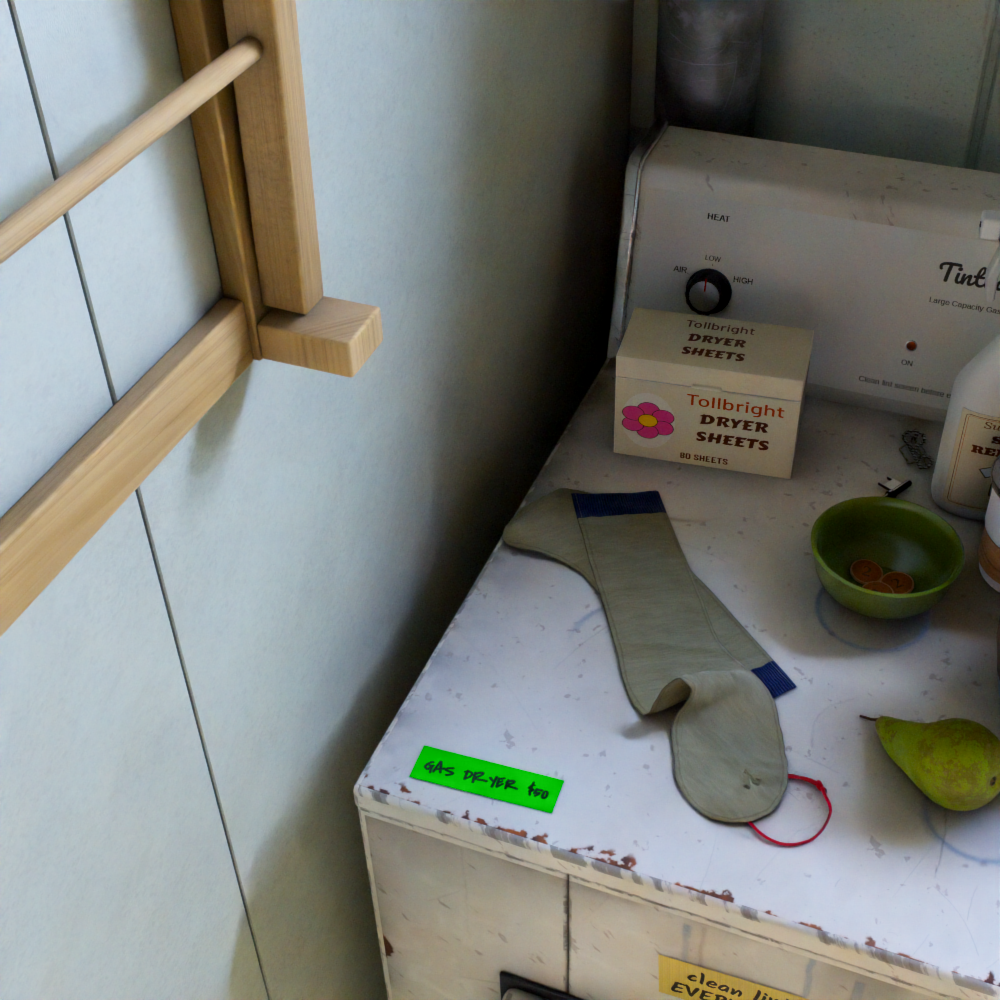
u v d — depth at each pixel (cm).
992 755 87.2
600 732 96.1
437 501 114.2
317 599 96.3
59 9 58.4
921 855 87.8
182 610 79.2
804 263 120.1
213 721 85.8
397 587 110.1
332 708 103.2
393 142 91.4
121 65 63.1
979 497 109.7
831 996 87.8
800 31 130.1
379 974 127.8
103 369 67.4
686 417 114.9
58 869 73.1
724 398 112.6
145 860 81.7
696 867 87.6
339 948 116.2
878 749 94.3
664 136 125.7
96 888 77.2
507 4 104.4
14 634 65.1
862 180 118.4
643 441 117.7
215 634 83.5
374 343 77.4
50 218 54.2
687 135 125.7
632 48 137.4
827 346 122.3
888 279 118.0
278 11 64.8
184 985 90.3
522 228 118.8
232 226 72.2
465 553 123.9
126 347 68.3
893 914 84.7
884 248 117.1
